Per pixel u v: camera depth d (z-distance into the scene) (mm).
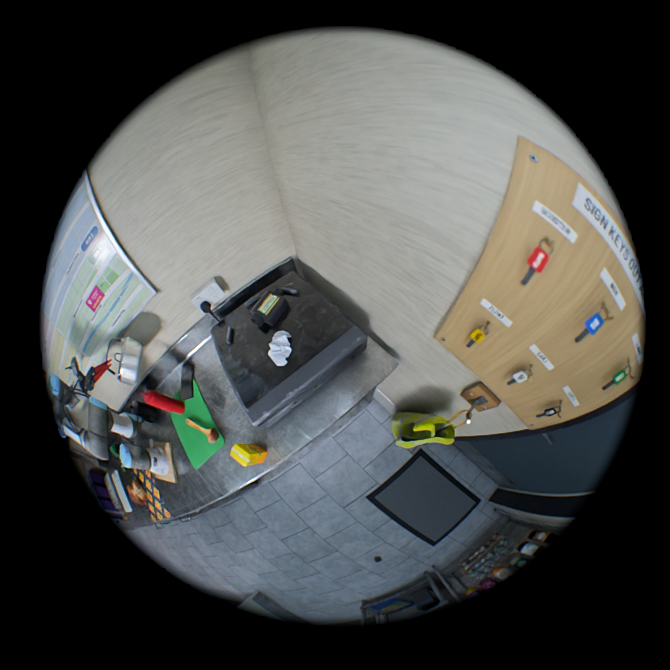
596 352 68
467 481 870
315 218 467
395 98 100
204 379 572
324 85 117
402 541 664
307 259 706
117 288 260
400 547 627
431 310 355
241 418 496
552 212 72
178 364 603
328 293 761
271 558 554
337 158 259
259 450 415
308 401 521
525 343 188
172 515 219
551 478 240
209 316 614
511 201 109
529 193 84
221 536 613
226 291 632
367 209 311
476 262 212
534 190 76
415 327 436
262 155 375
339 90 120
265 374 460
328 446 1176
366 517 840
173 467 357
